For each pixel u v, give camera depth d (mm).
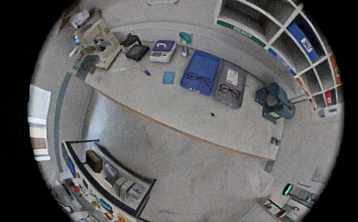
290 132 887
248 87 480
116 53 499
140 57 484
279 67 357
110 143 1260
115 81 485
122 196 683
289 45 147
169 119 448
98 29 226
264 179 1128
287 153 797
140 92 470
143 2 236
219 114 453
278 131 434
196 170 1220
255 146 423
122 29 426
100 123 1315
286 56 151
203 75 480
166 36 469
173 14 345
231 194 1113
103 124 1314
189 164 1237
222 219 955
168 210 1047
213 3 214
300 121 710
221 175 1198
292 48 134
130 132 1304
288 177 519
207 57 495
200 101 463
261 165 1198
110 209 268
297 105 890
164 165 1230
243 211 969
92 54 564
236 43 383
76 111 1024
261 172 1169
